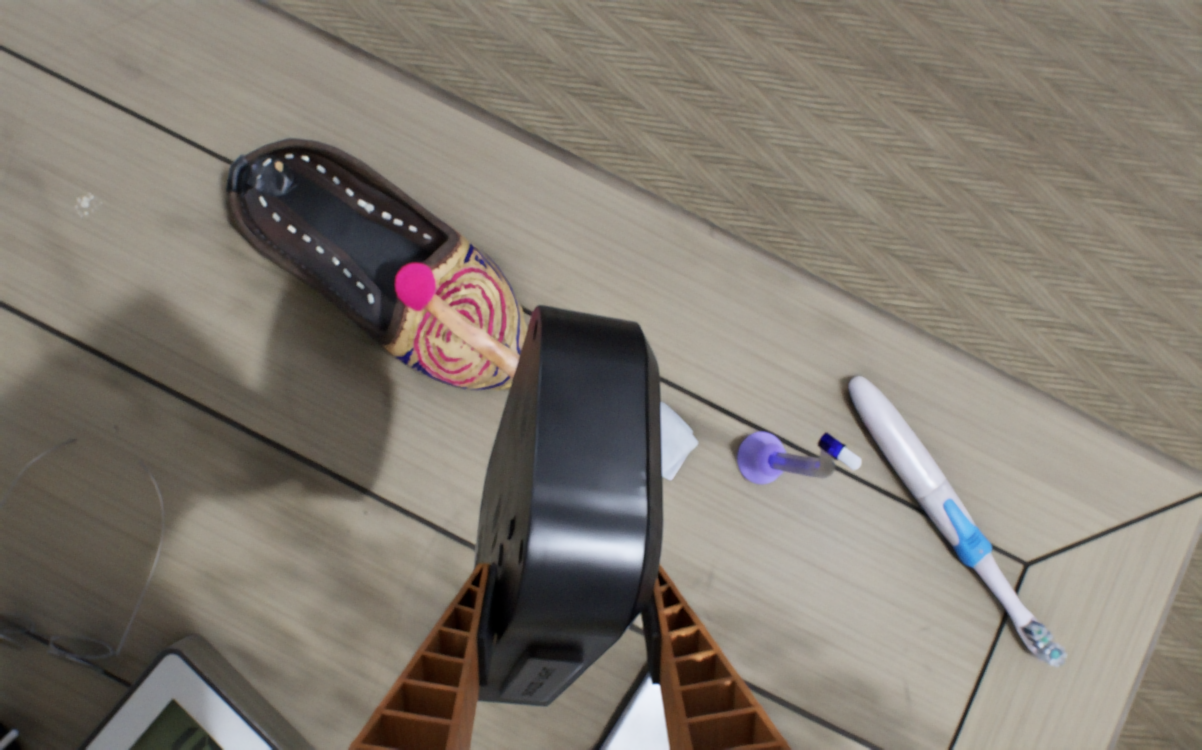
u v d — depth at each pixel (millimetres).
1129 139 1376
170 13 561
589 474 179
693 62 1376
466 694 162
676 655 182
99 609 545
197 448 549
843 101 1375
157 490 542
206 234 555
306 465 550
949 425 553
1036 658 547
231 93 559
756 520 550
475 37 1375
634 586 177
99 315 552
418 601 546
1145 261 1368
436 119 559
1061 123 1376
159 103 558
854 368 554
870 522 550
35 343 552
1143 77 1380
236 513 548
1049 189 1371
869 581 549
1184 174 1374
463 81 1372
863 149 1372
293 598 546
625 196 558
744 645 546
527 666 203
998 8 1383
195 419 550
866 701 545
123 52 560
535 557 172
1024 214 1369
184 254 554
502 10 1378
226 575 546
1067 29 1383
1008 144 1374
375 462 550
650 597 196
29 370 551
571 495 175
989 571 533
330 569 547
